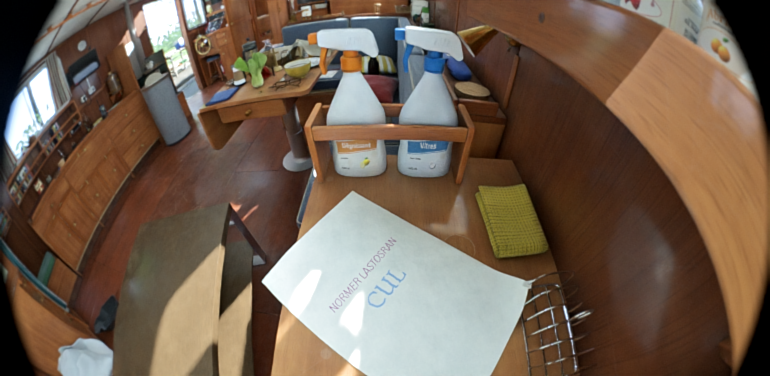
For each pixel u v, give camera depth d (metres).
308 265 0.346
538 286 0.308
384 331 0.285
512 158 0.505
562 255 0.321
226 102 0.948
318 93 1.818
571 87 0.273
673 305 0.104
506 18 0.175
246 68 0.930
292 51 1.225
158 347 0.491
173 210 1.455
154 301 0.595
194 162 1.828
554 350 0.250
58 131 0.656
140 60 1.550
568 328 0.266
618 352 0.164
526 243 0.339
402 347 0.272
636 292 0.162
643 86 0.057
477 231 0.383
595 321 0.221
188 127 2.198
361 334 0.283
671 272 0.116
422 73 0.651
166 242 0.765
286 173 1.669
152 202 1.515
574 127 0.284
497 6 0.186
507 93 0.491
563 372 0.221
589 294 0.245
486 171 0.477
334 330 0.285
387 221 0.396
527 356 0.246
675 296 0.104
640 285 0.158
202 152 1.922
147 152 1.967
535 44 0.142
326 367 0.255
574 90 0.268
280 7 3.740
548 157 0.364
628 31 0.054
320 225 0.392
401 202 0.424
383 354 0.266
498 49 0.504
